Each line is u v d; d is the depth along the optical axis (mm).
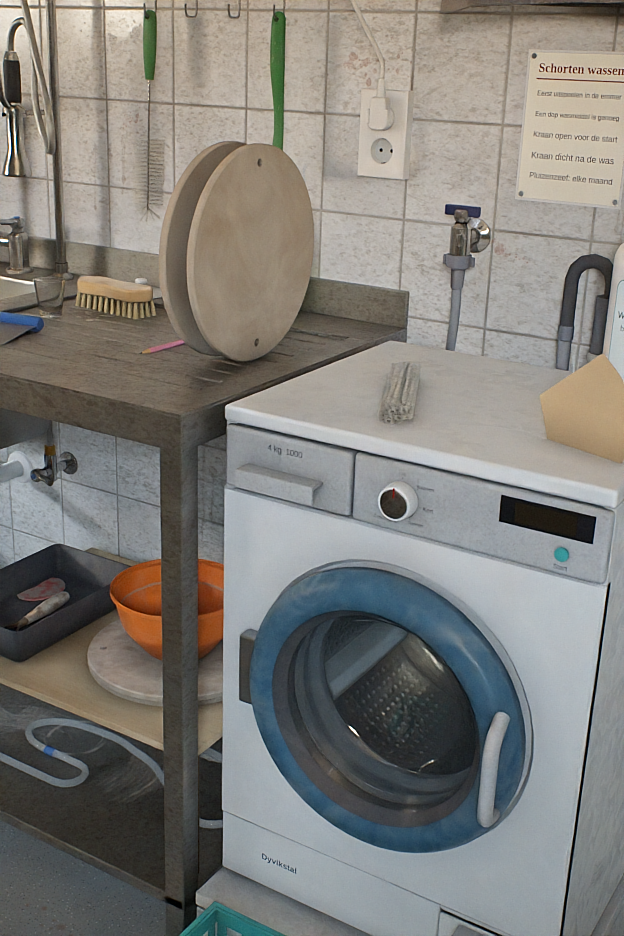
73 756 1968
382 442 1296
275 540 1421
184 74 1930
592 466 1232
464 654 1268
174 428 1369
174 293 1505
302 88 1819
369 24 1729
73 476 2346
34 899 1846
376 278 1844
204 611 1901
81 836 1769
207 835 1781
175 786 1581
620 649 1326
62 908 1829
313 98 1814
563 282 1680
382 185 1792
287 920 1571
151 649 1773
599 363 1239
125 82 2000
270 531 1421
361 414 1383
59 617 1880
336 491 1346
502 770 1285
